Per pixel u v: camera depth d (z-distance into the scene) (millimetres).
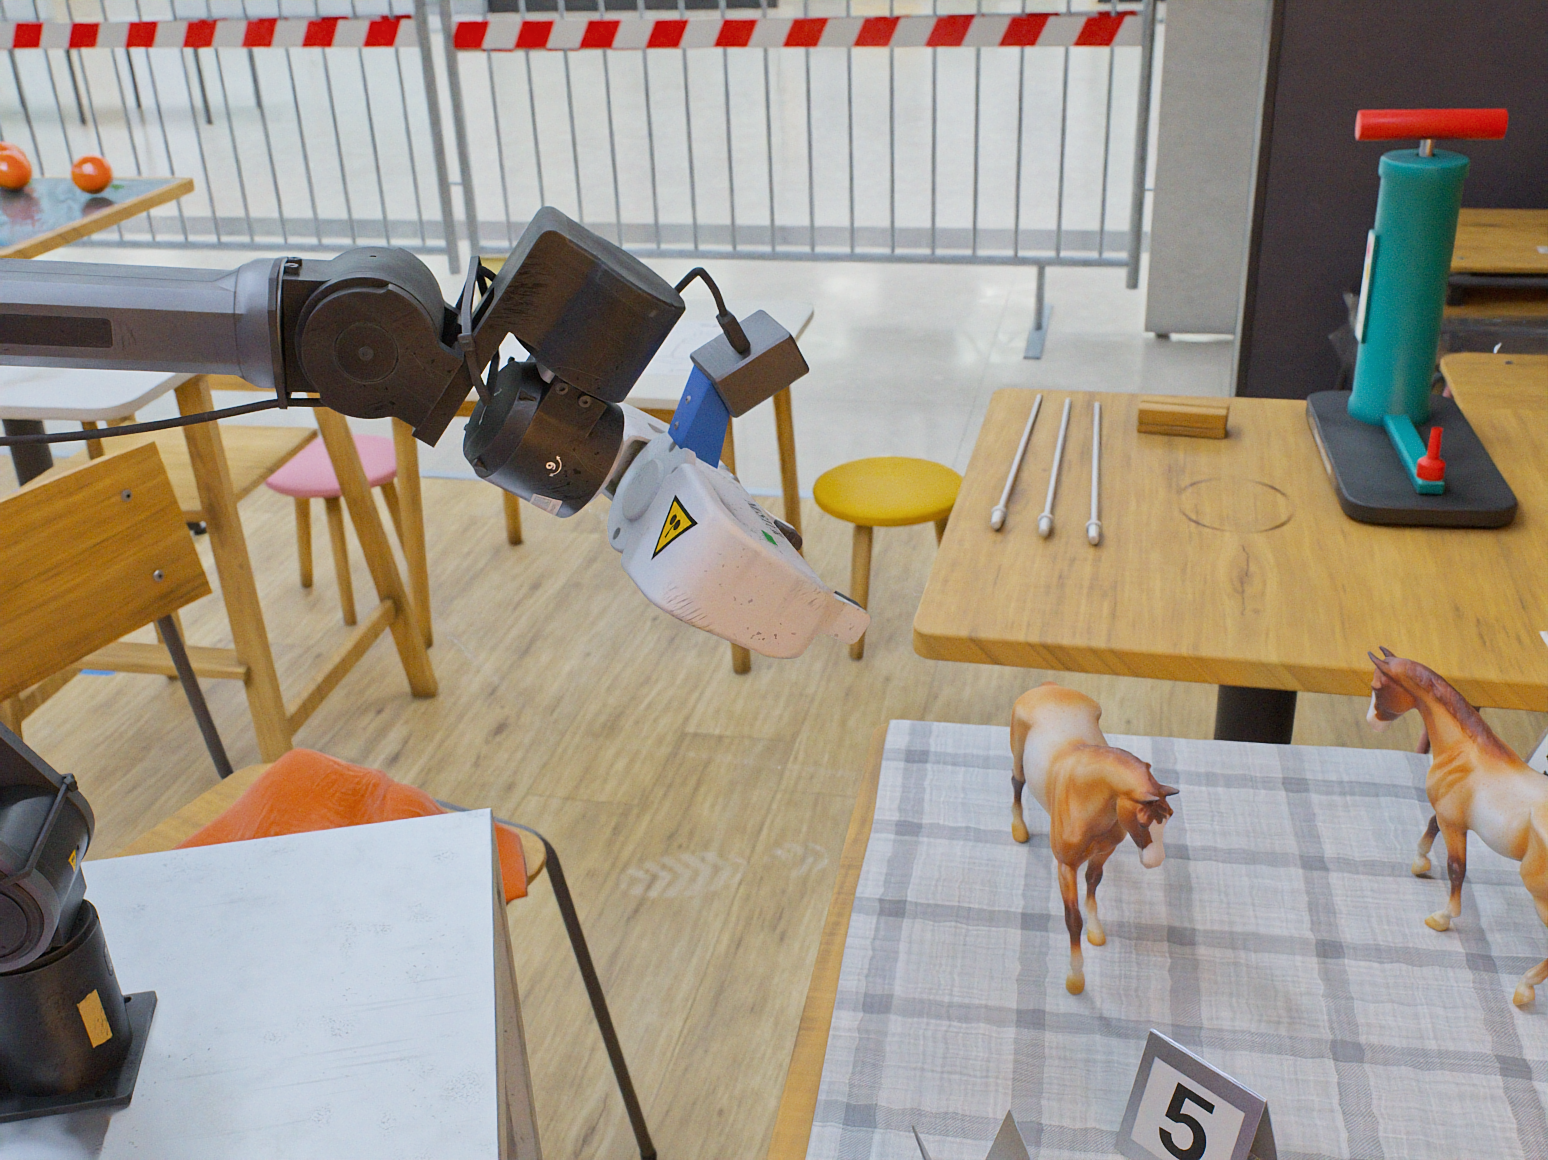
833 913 938
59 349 627
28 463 3047
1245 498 1464
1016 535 1411
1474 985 857
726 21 4165
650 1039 1890
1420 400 1546
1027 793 1041
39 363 632
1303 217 2889
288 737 2193
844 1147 772
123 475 1527
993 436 1634
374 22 4374
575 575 3062
